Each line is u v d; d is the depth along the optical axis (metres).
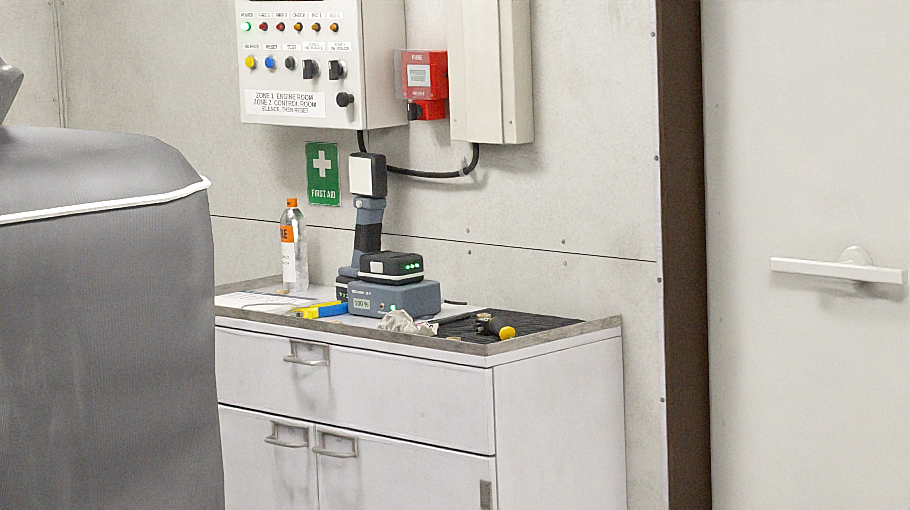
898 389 3.843
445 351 3.962
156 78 5.038
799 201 3.939
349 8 4.362
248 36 4.589
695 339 4.113
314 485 4.267
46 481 1.913
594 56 4.106
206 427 2.045
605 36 4.081
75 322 1.924
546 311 4.277
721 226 4.071
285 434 4.310
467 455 3.958
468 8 4.236
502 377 3.925
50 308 1.907
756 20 3.954
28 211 1.882
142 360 1.975
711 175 4.072
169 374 2.001
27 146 2.037
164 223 1.975
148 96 5.068
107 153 1.974
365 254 4.334
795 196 3.944
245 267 4.902
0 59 2.109
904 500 3.864
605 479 4.141
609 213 4.130
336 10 4.390
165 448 2.005
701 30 4.060
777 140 3.956
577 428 4.075
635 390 4.142
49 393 1.911
